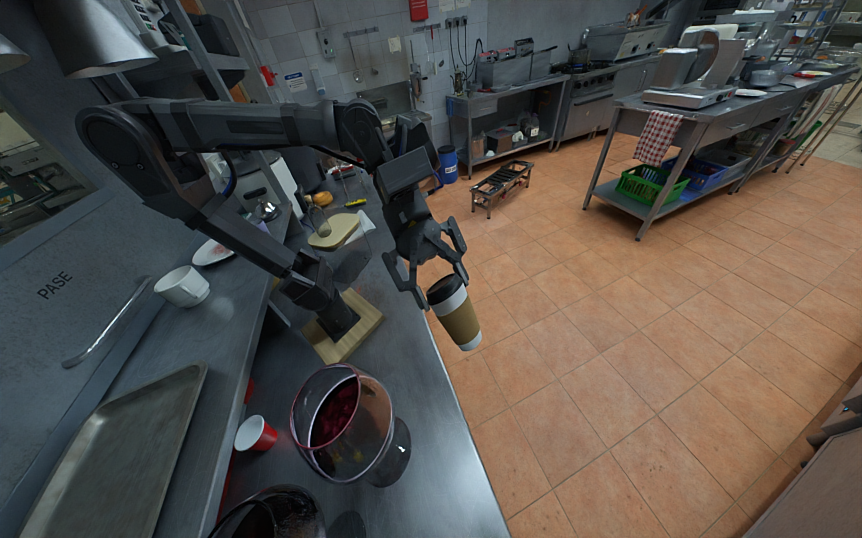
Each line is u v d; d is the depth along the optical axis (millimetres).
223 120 246
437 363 448
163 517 241
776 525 619
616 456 976
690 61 1312
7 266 293
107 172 467
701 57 1302
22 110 349
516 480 978
